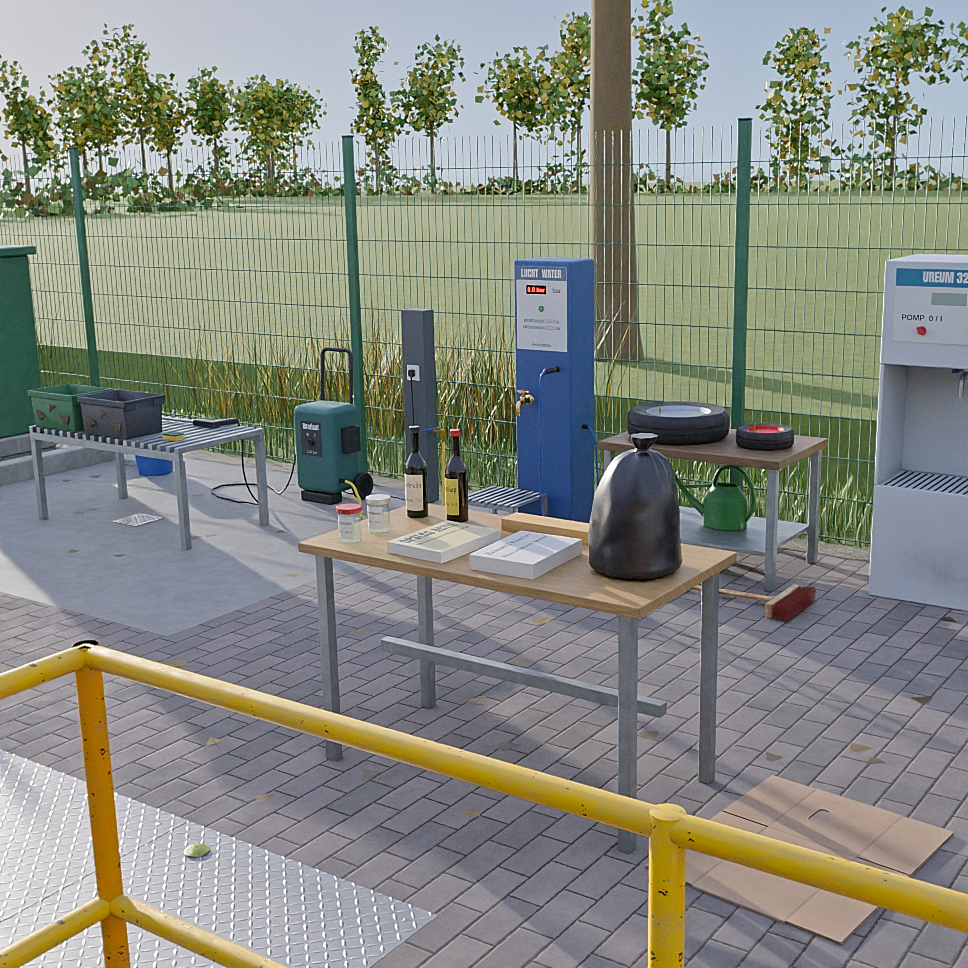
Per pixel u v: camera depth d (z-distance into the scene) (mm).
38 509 7267
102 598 5884
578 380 6634
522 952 3148
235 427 7005
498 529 4143
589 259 6590
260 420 10657
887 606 5558
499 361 10886
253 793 3990
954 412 5646
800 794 3890
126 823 3821
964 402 5612
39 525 7158
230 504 7531
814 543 6146
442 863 3562
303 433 7457
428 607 4512
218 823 3809
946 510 5431
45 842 3720
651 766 4115
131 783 4073
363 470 8002
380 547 3970
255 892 3437
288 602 5775
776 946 3151
